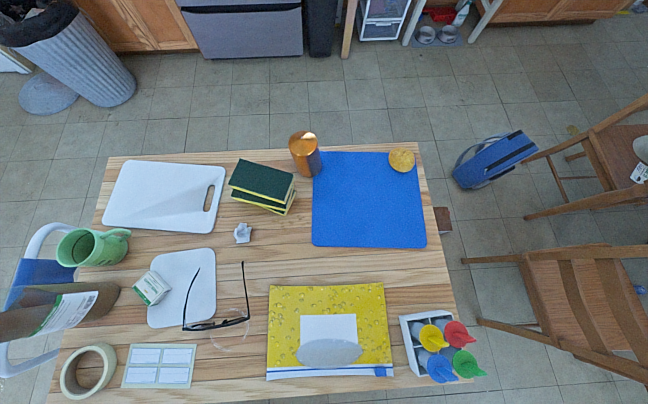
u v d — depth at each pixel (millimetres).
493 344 1302
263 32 1699
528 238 1500
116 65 1678
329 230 605
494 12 1819
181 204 620
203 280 564
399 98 1861
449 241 1489
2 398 1204
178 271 570
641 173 1164
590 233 1514
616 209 1569
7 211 1531
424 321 526
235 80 1908
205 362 511
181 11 1532
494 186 1617
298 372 495
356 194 638
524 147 1242
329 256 588
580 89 1906
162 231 605
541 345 1303
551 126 1785
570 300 845
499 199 1586
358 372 498
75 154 1673
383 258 587
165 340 524
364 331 518
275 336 517
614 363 732
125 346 520
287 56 1959
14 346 1281
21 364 618
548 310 955
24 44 1245
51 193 1574
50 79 1830
